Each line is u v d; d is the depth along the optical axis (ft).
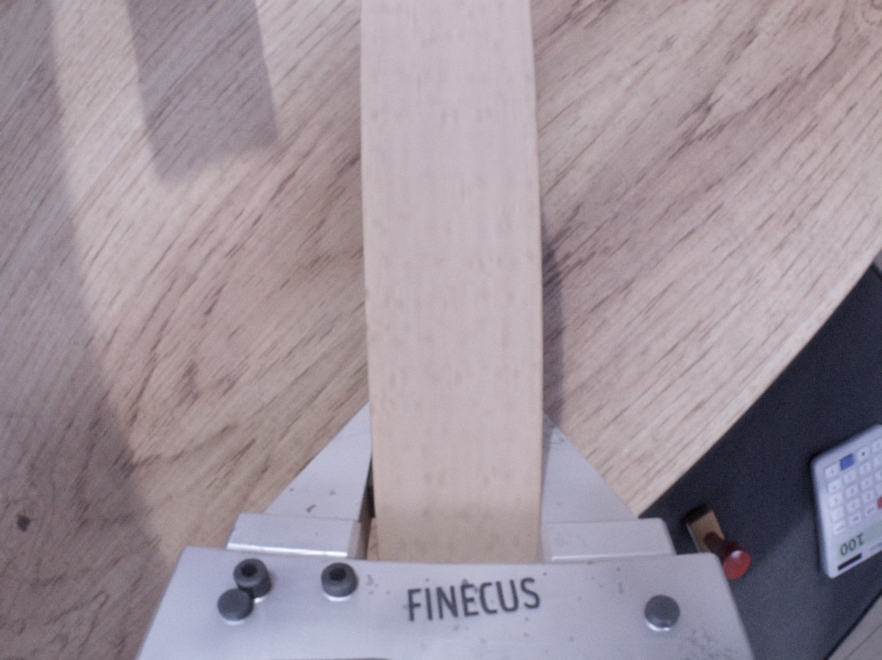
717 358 0.619
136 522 0.640
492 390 0.374
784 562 1.565
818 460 1.489
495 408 0.375
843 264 0.607
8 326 0.614
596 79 0.587
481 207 0.362
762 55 0.581
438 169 0.359
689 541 1.542
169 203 0.600
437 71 0.352
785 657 1.631
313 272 0.609
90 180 0.596
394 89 0.354
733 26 0.577
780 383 1.518
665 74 0.585
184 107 0.588
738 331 0.616
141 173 0.596
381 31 0.349
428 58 0.352
